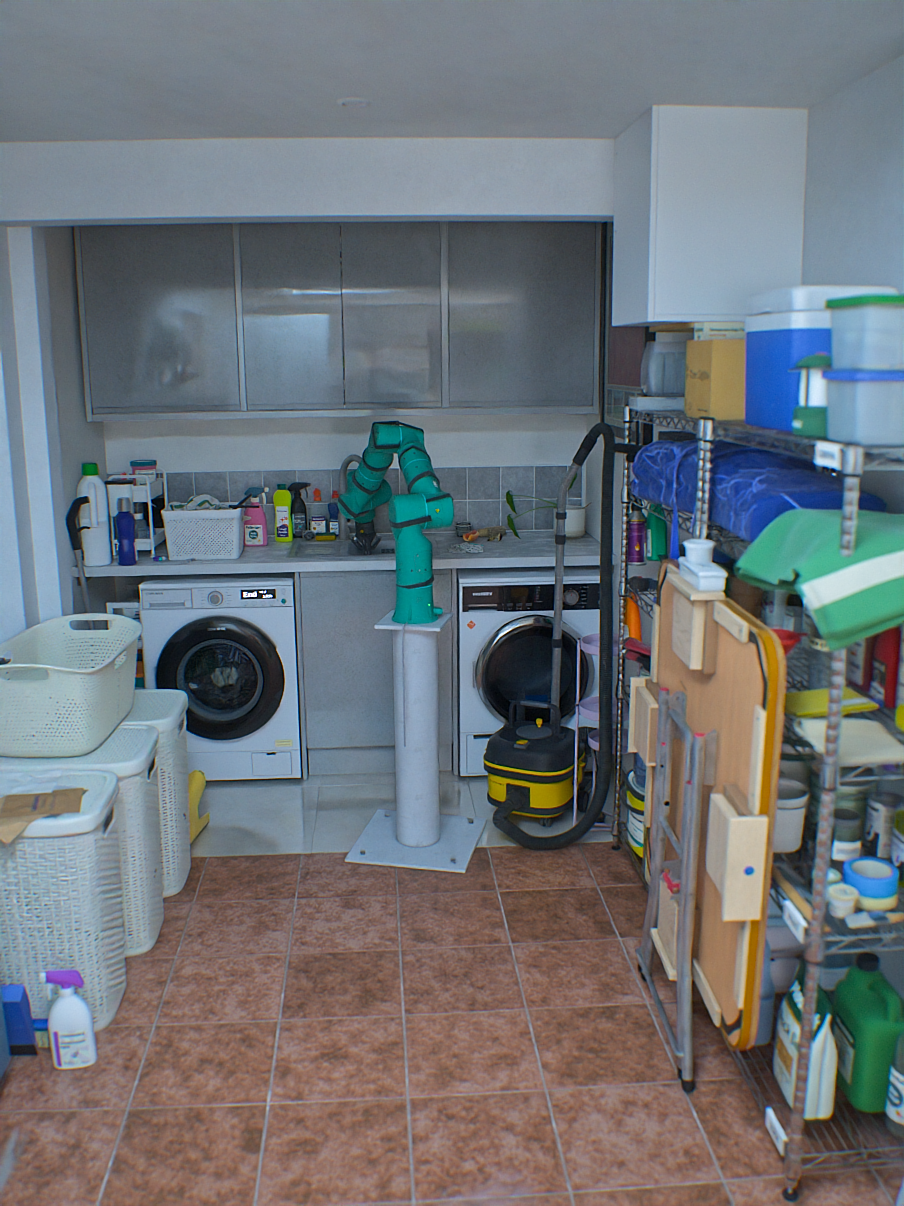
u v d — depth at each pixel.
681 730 2.668
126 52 2.241
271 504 4.723
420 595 3.522
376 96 2.677
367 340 4.244
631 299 3.078
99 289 4.134
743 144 2.817
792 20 2.062
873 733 2.031
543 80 2.535
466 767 4.313
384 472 3.897
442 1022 2.724
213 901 3.360
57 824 2.516
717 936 2.360
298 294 4.188
